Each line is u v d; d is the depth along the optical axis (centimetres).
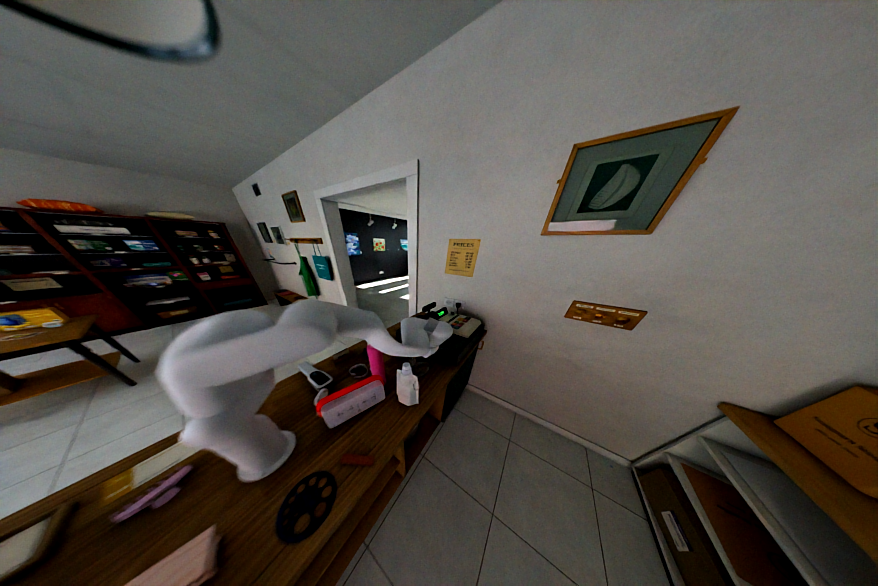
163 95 102.5
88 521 36.3
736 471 64.4
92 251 207.7
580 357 94.3
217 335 23.3
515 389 129.4
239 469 44.3
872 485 43.3
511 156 75.4
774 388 62.1
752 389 65.0
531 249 85.9
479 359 137.1
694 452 80.5
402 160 103.7
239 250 321.8
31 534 34.2
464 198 93.3
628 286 72.1
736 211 52.1
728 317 61.2
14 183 177.5
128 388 153.3
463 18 64.6
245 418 36.5
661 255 63.7
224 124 127.3
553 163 69.3
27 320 132.1
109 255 227.0
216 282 290.0
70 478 95.7
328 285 237.1
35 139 152.8
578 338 90.9
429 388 71.4
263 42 73.9
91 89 99.4
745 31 41.9
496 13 61.6
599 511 87.9
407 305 371.6
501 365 127.3
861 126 39.6
